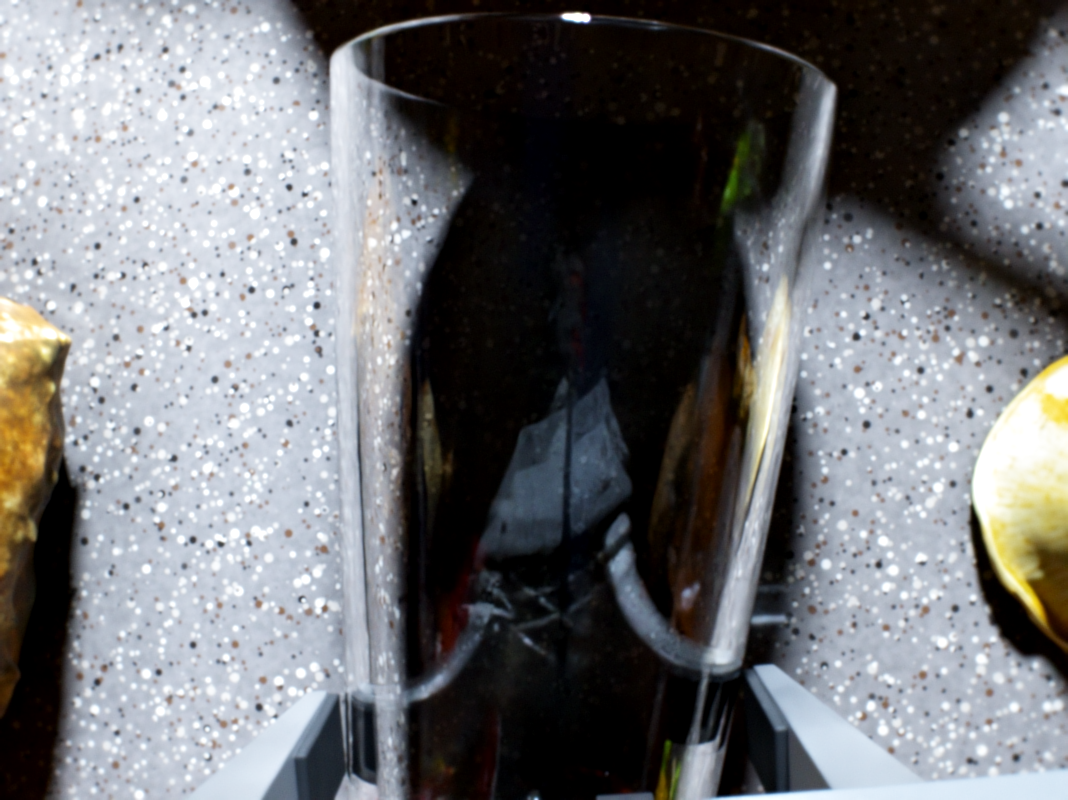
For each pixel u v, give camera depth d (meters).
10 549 0.230
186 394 0.267
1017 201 0.253
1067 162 0.252
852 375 0.254
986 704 0.247
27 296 0.273
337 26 0.270
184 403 0.267
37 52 0.277
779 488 0.254
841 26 0.259
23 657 0.267
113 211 0.272
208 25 0.273
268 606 0.262
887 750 0.248
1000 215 0.253
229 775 0.177
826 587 0.251
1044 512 0.235
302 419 0.264
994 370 0.251
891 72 0.257
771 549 0.253
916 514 0.251
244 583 0.263
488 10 0.267
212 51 0.272
